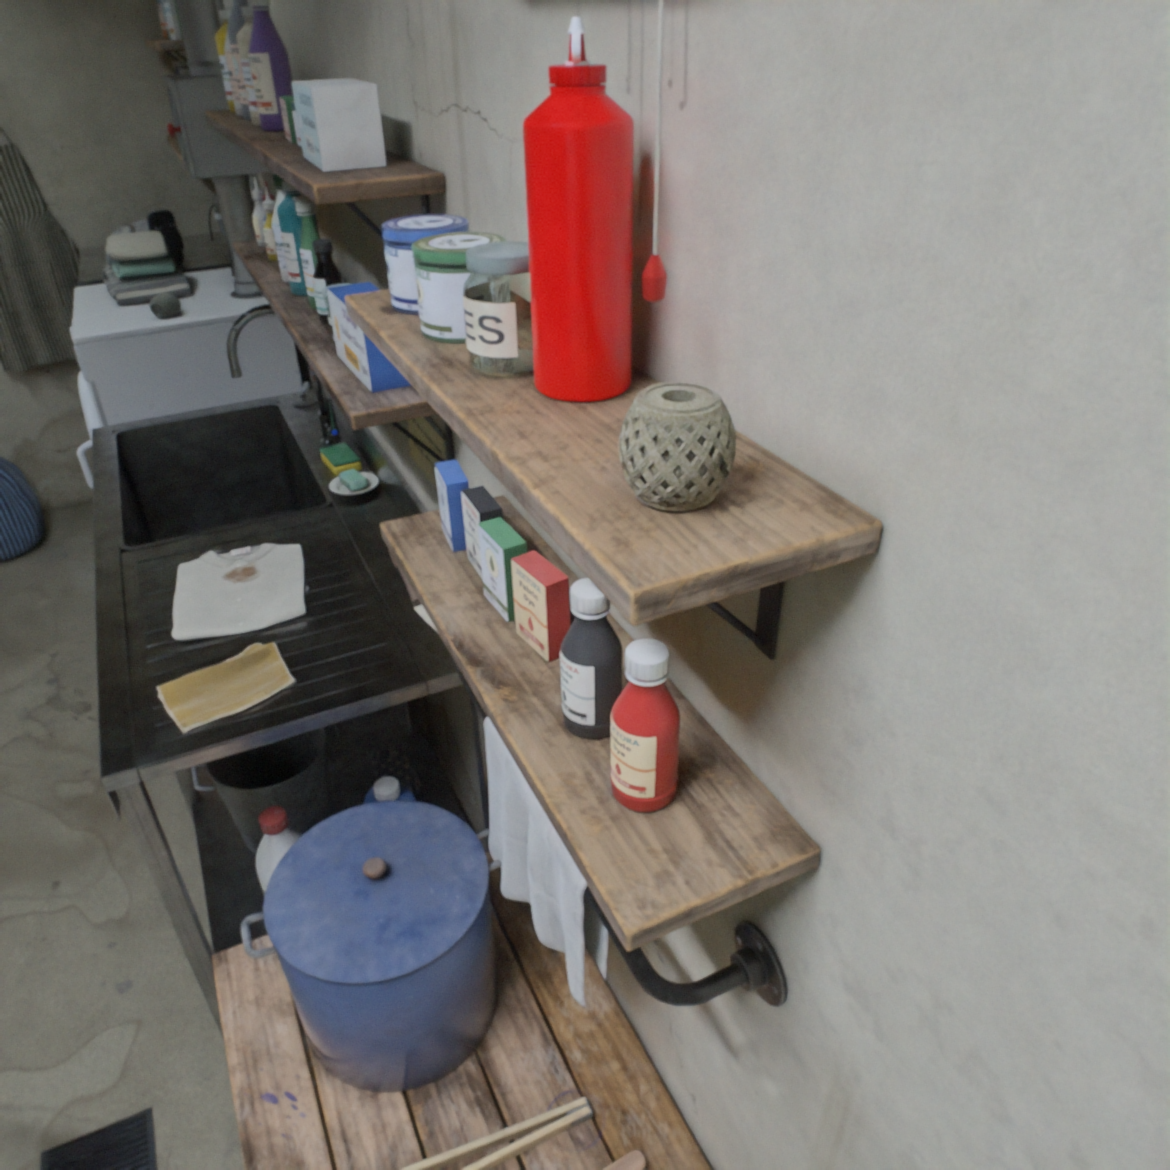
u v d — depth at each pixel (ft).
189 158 7.679
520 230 3.166
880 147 1.580
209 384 8.417
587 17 2.381
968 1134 2.068
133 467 7.861
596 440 2.171
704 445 1.745
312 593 5.476
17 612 10.369
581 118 2.015
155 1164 5.280
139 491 7.962
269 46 5.090
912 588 1.794
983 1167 2.045
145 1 10.276
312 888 3.914
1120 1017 1.569
